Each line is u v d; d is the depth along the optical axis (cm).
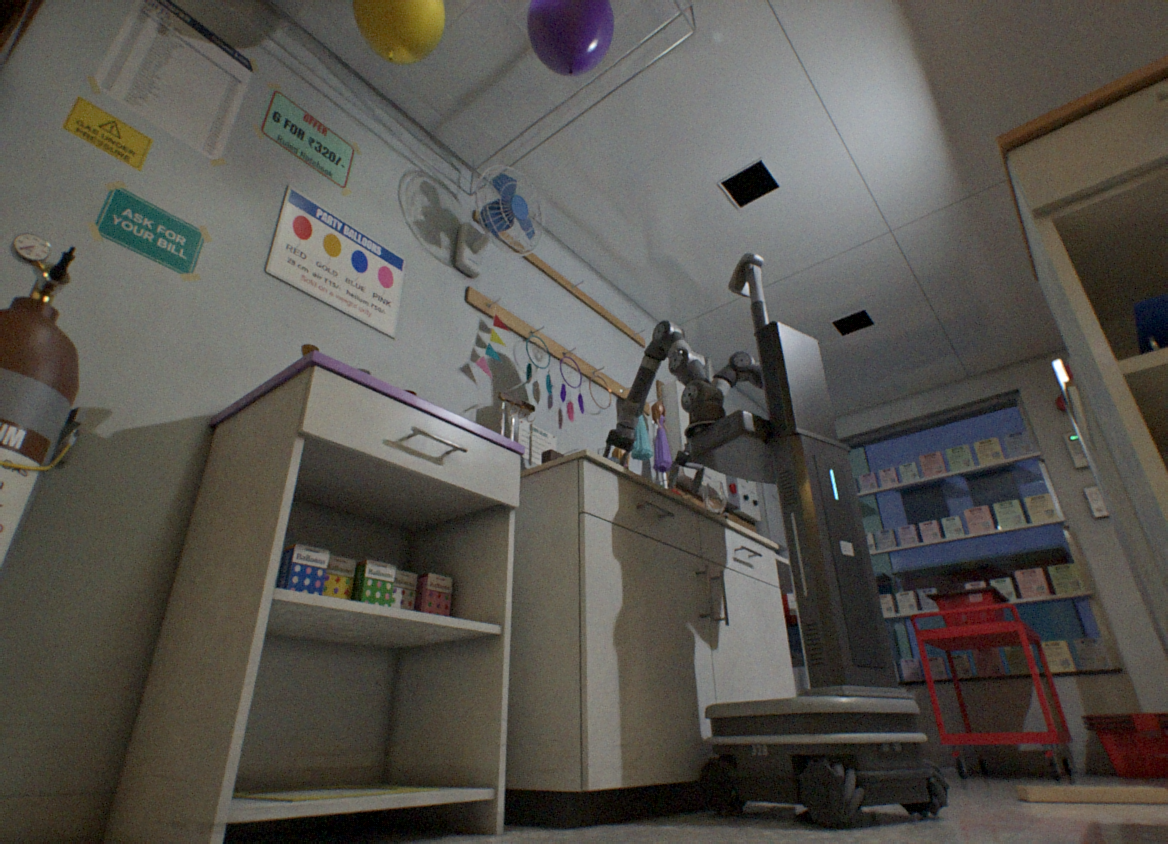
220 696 102.6
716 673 188.9
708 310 348.2
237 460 132.8
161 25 170.0
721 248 304.7
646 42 214.8
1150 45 217.8
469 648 149.9
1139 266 92.1
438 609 153.4
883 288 333.1
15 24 123.2
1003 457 385.0
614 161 258.5
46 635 115.5
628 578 168.1
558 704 146.2
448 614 155.3
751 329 364.7
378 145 222.4
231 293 163.2
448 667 152.2
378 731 155.6
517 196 227.9
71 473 125.6
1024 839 112.9
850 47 217.2
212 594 117.9
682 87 229.7
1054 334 372.8
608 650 152.8
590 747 138.3
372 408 132.2
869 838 116.5
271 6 196.1
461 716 144.1
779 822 141.4
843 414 460.4
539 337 261.4
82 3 155.2
